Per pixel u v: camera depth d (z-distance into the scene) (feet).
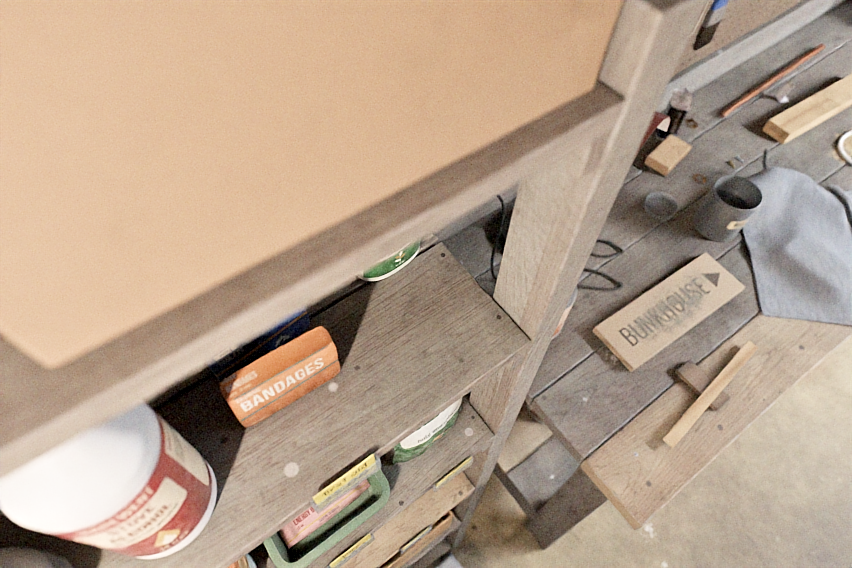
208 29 0.552
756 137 5.005
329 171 0.795
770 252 4.241
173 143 0.617
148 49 0.532
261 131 0.676
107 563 1.505
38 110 0.515
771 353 3.868
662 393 3.800
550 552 5.855
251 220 0.771
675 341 3.903
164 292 0.770
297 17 0.600
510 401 2.349
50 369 0.748
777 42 5.735
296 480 1.622
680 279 4.107
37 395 0.729
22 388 0.733
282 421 1.714
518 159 0.972
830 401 6.818
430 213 0.908
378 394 1.766
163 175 0.638
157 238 0.697
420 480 2.578
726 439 3.541
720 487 6.244
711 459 3.473
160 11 0.515
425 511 3.461
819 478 6.337
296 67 0.643
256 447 1.671
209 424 1.706
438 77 0.794
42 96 0.509
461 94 0.850
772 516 6.106
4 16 0.459
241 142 0.670
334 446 1.676
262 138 0.684
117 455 1.122
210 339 0.782
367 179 0.857
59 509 1.085
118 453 1.124
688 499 6.168
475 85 0.855
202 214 0.712
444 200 0.918
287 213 0.804
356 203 0.882
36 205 0.576
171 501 1.311
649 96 1.105
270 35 0.596
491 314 1.929
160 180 0.641
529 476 5.689
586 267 4.224
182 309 0.800
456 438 2.684
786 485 6.281
